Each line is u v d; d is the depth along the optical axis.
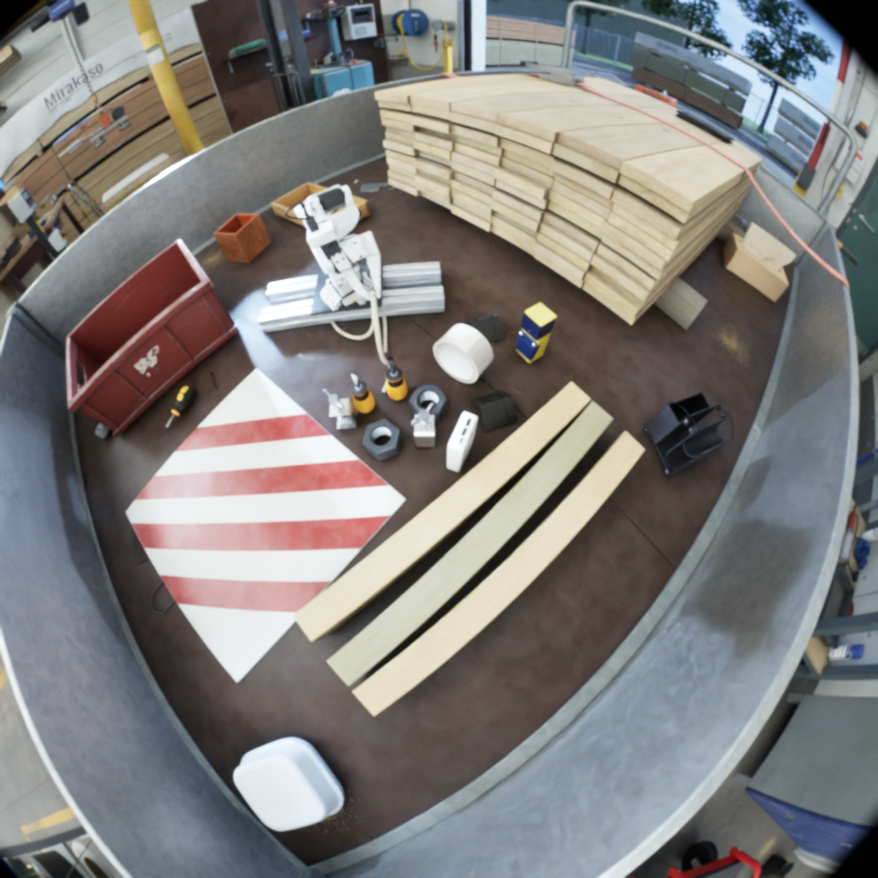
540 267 0.752
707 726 0.195
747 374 0.620
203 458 0.599
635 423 0.585
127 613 0.487
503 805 0.309
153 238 0.761
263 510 0.555
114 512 0.567
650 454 0.560
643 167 0.361
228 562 0.523
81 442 0.643
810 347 0.487
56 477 0.509
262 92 2.076
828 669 0.579
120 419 0.612
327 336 0.694
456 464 0.531
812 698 0.594
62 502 0.493
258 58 1.712
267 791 0.320
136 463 0.608
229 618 0.486
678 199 0.342
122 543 0.541
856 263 0.552
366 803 0.365
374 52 2.264
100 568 0.511
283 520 0.547
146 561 0.527
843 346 0.329
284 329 0.712
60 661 0.274
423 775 0.386
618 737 0.291
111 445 0.631
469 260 0.767
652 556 0.493
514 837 0.233
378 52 2.284
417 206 0.881
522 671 0.444
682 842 0.553
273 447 0.599
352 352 0.673
